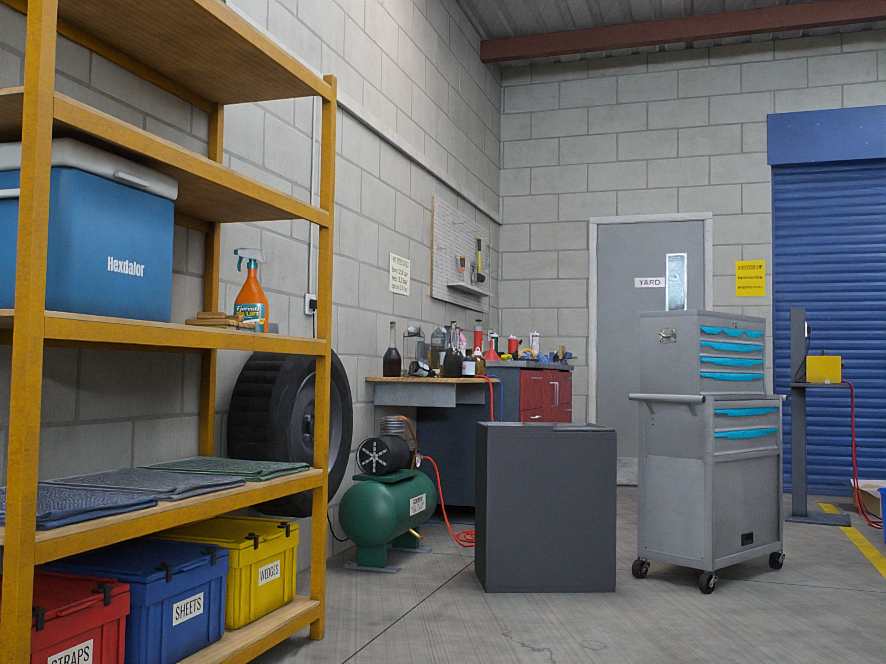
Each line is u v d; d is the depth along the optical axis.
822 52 5.832
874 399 5.715
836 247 5.874
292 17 3.253
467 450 4.517
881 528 4.489
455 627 2.624
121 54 2.275
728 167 5.986
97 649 1.677
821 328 5.859
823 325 5.855
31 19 1.450
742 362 3.449
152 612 1.837
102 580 1.767
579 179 6.324
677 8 5.454
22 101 1.499
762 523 3.419
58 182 1.614
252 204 2.389
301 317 3.321
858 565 3.596
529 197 6.441
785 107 5.887
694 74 6.099
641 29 5.603
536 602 2.929
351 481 3.788
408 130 4.521
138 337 1.686
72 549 1.510
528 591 3.056
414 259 4.609
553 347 6.315
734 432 3.262
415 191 4.626
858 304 5.792
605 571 3.082
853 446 4.864
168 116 2.501
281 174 3.166
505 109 6.543
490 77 6.249
